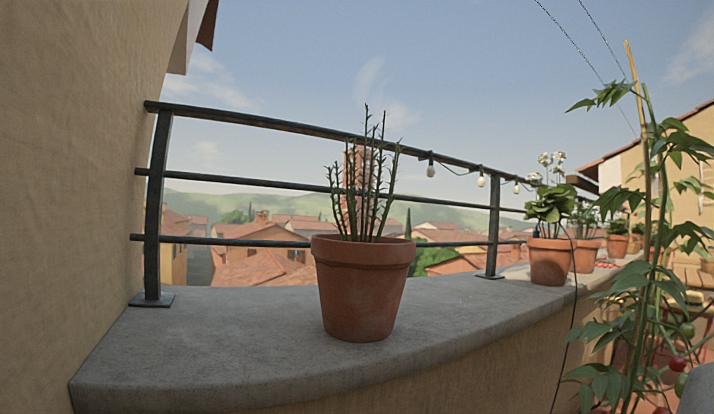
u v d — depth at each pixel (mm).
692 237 276
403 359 314
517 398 540
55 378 128
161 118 383
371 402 332
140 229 425
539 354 581
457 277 794
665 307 1080
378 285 332
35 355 111
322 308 368
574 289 608
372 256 322
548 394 649
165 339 271
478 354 444
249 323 368
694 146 234
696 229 274
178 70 650
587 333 389
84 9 137
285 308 452
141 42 286
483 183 727
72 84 155
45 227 142
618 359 1297
